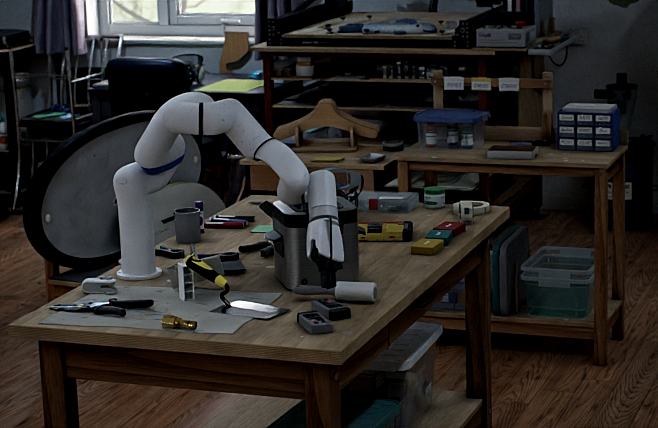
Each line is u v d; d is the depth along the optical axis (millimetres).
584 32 9019
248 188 6948
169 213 7189
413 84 8790
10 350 7036
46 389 4375
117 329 4227
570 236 8681
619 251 6828
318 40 8195
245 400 5556
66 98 10196
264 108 8956
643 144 8735
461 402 5469
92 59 10106
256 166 6896
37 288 8000
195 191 7417
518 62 8468
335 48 8111
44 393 4380
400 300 4415
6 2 10225
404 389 5206
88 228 6864
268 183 6893
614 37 9000
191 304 4429
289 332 4156
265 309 4346
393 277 4636
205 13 9975
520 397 6257
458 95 8375
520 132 6902
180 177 7450
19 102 10099
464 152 6714
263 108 8957
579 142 6666
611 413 6054
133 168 4652
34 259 8558
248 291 4541
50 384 4368
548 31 8370
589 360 6662
